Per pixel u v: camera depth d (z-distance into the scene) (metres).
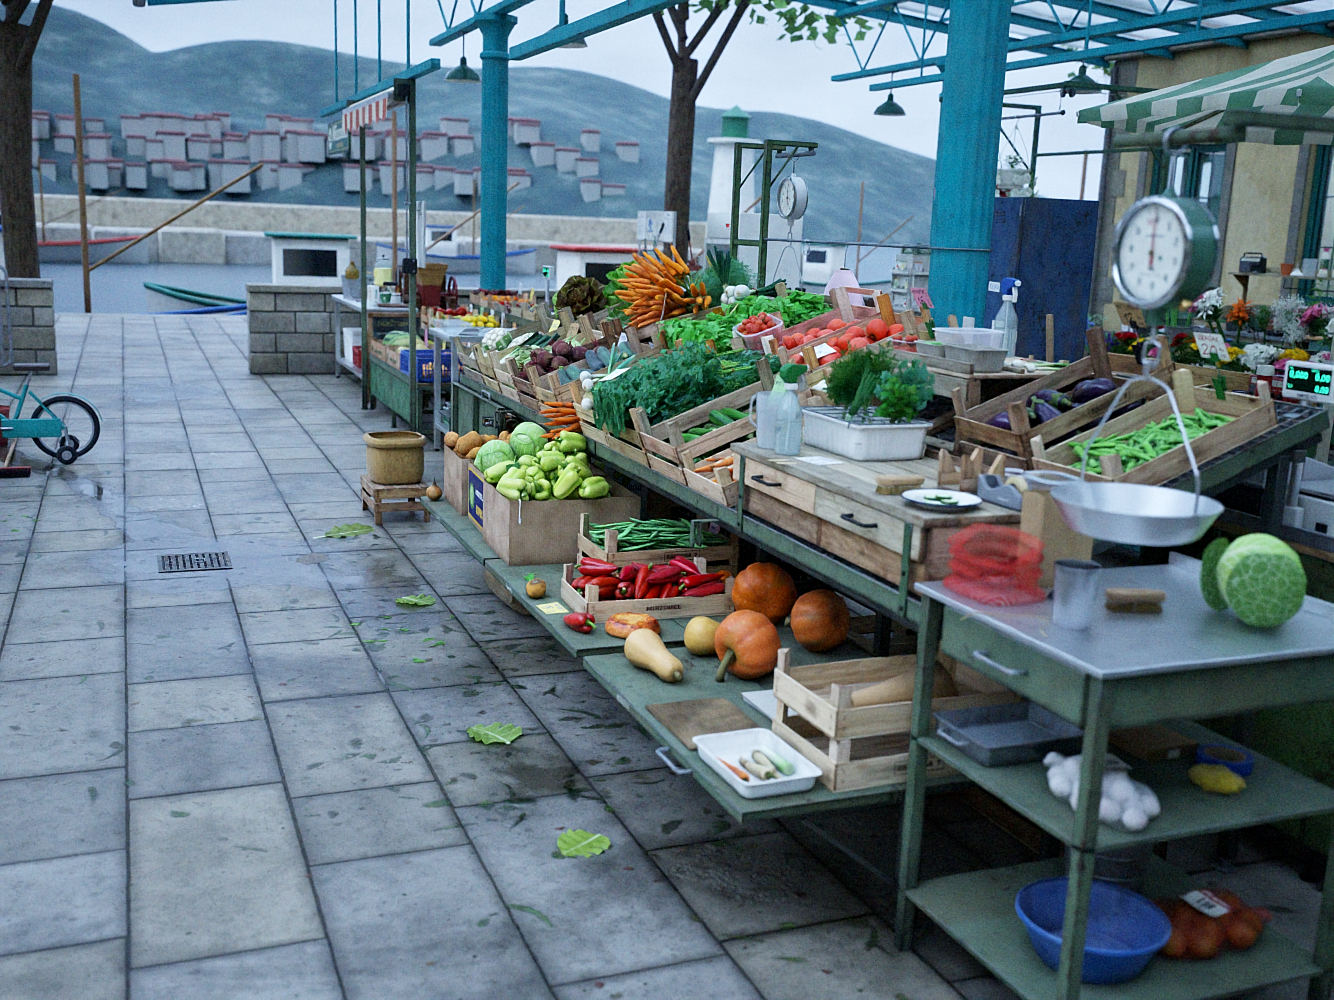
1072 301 7.236
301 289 12.945
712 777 2.997
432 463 8.673
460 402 6.778
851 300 5.409
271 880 3.195
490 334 6.566
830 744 2.948
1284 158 13.539
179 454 8.635
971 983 2.873
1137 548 6.336
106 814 3.507
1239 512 3.511
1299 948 2.777
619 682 3.594
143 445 8.907
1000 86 4.778
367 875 3.237
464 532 5.233
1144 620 2.626
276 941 2.930
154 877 3.188
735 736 3.148
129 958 2.842
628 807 3.670
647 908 3.132
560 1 5.857
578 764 3.948
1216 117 6.265
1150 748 2.808
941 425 3.906
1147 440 3.263
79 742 3.967
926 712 2.873
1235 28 8.137
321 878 3.214
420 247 8.886
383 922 3.025
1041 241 7.082
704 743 3.117
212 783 3.720
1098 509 2.366
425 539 6.624
